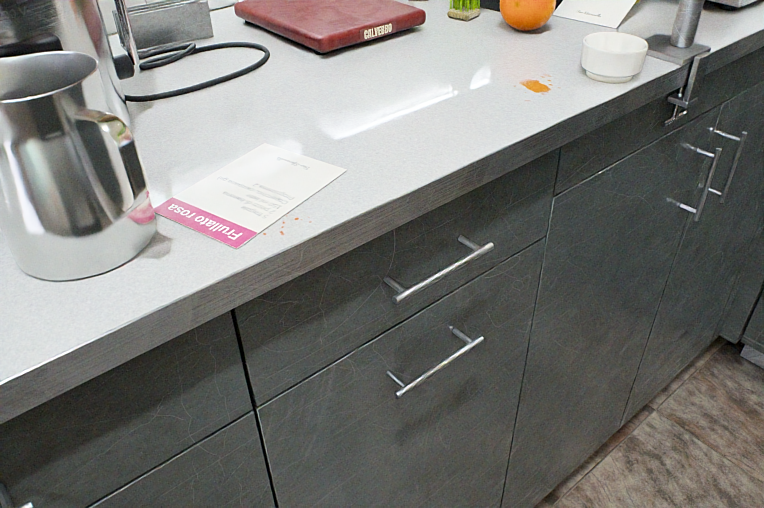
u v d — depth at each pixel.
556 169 0.712
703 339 1.537
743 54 0.854
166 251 0.477
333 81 0.737
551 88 0.704
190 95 0.717
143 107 0.694
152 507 0.540
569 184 0.747
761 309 1.531
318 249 0.496
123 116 0.593
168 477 0.536
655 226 0.985
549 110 0.658
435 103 0.679
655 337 1.262
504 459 1.030
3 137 0.391
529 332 0.865
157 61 0.789
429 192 0.552
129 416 0.477
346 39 0.795
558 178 0.724
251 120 0.658
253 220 0.503
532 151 0.627
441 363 0.684
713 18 0.898
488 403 0.886
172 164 0.586
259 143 0.615
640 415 1.561
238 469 0.593
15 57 0.440
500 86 0.712
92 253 0.442
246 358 0.530
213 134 0.634
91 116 0.392
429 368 0.734
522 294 0.799
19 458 0.430
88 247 0.438
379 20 0.823
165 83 0.748
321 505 0.722
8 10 0.454
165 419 0.503
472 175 0.581
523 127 0.628
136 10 0.835
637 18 0.903
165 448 0.518
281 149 0.599
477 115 0.652
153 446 0.508
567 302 0.900
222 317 0.492
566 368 1.019
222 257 0.469
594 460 1.463
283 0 0.913
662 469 1.437
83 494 0.483
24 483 0.442
